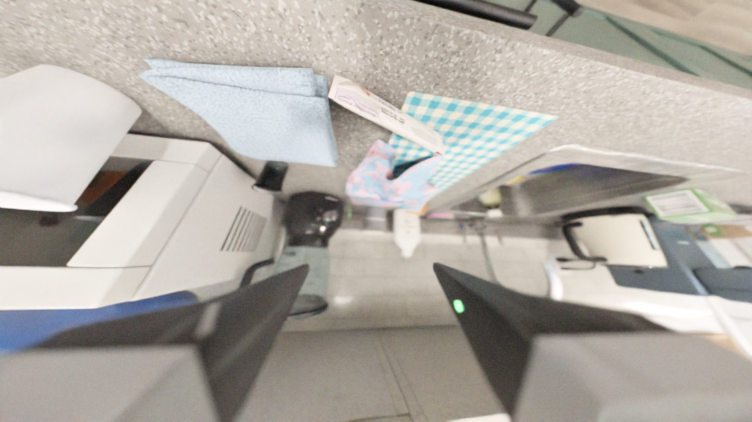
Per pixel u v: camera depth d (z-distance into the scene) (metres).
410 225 0.564
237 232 0.328
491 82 0.160
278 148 0.241
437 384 0.297
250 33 0.129
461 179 0.359
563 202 0.544
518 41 0.130
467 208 0.623
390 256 0.626
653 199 0.408
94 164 0.165
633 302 0.709
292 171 0.344
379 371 0.327
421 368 0.339
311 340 0.437
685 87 0.160
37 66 0.152
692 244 0.532
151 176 0.207
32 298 0.145
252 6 0.115
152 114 0.209
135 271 0.175
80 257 0.162
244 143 0.229
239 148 0.238
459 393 0.279
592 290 0.702
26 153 0.130
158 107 0.198
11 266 0.152
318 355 0.373
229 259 0.315
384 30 0.125
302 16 0.119
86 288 0.153
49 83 0.147
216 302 0.053
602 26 0.454
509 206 0.659
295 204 0.426
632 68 0.150
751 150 0.245
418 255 0.646
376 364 0.348
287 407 0.245
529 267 0.701
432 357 0.377
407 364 0.350
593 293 0.697
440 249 0.671
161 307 0.268
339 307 0.529
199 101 0.168
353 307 0.535
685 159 0.270
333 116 0.204
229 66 0.146
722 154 0.255
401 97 0.177
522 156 0.273
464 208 0.621
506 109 0.188
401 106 0.188
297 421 0.225
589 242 0.542
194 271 0.244
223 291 0.499
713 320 0.745
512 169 0.312
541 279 0.686
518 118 0.199
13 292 0.145
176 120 0.217
